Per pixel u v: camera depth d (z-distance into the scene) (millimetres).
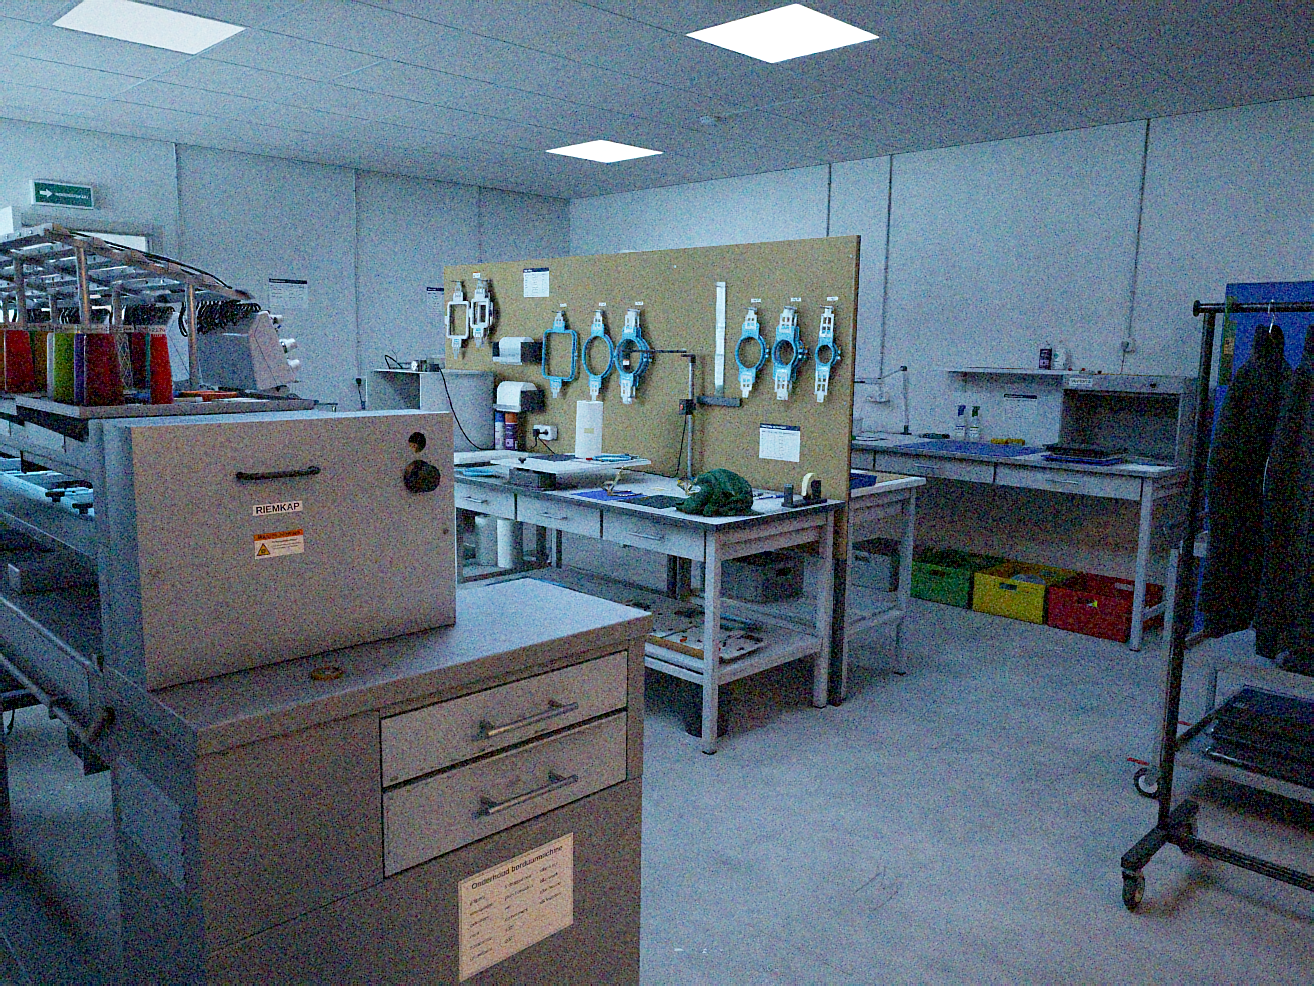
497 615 1658
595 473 4735
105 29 4083
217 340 2040
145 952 1379
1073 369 5653
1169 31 3908
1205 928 2596
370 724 1335
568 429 5184
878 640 5066
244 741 1204
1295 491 2268
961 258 6242
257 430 1339
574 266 5034
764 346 4192
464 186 8029
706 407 4488
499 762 1498
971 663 4721
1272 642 2376
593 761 1637
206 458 1296
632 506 3806
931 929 2570
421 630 1567
